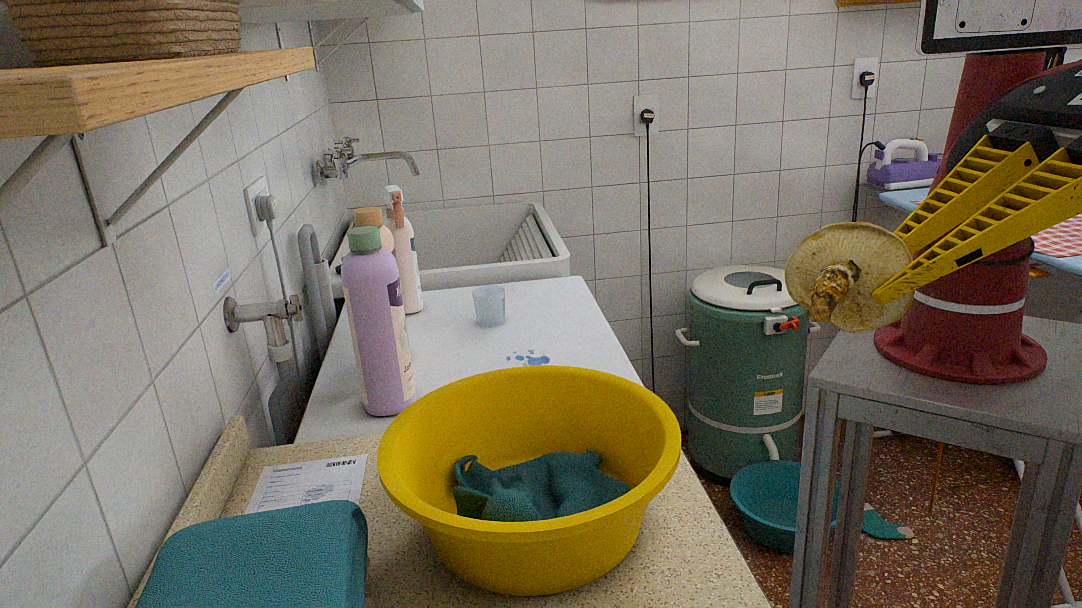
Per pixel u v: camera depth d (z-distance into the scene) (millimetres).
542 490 779
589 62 2025
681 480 800
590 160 2126
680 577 662
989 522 1984
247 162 1137
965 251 340
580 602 640
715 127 2144
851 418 934
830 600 1405
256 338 1087
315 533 595
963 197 368
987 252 339
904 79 2172
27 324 533
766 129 2168
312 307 1379
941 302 922
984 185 367
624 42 2019
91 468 598
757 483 2105
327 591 540
